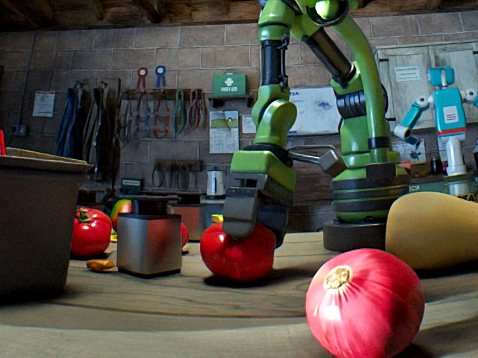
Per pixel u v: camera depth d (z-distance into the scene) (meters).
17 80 3.299
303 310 0.304
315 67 3.315
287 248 0.651
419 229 0.398
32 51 3.427
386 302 0.193
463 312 0.258
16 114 3.151
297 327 0.263
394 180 0.634
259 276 0.406
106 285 0.366
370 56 0.558
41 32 3.516
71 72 3.332
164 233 0.455
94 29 3.524
